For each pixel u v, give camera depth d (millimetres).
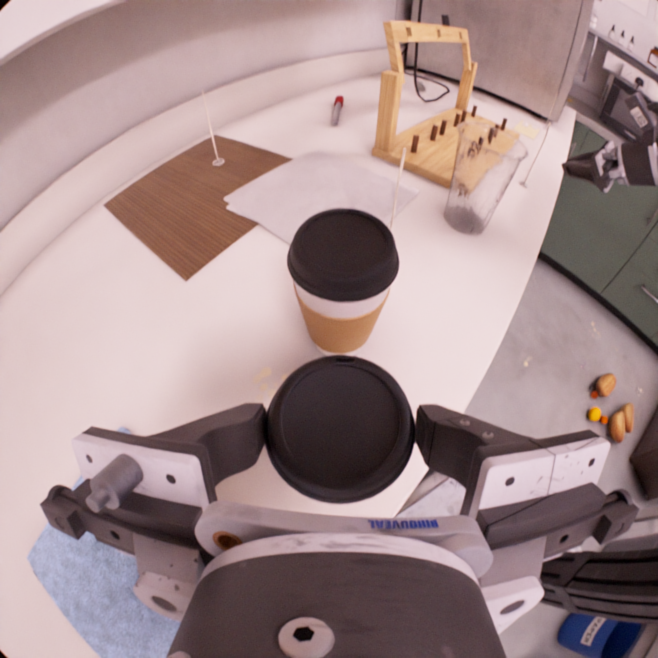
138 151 395
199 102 423
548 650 561
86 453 66
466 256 320
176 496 67
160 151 430
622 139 782
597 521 56
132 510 60
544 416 1117
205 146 448
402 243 326
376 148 409
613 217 1025
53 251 335
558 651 542
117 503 54
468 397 240
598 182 237
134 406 230
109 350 256
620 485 913
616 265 1158
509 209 372
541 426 1095
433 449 117
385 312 281
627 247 1051
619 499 58
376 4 522
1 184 226
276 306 283
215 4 299
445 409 130
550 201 396
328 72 593
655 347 1243
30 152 243
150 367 249
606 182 228
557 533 56
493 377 1212
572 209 1175
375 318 208
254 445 123
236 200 357
